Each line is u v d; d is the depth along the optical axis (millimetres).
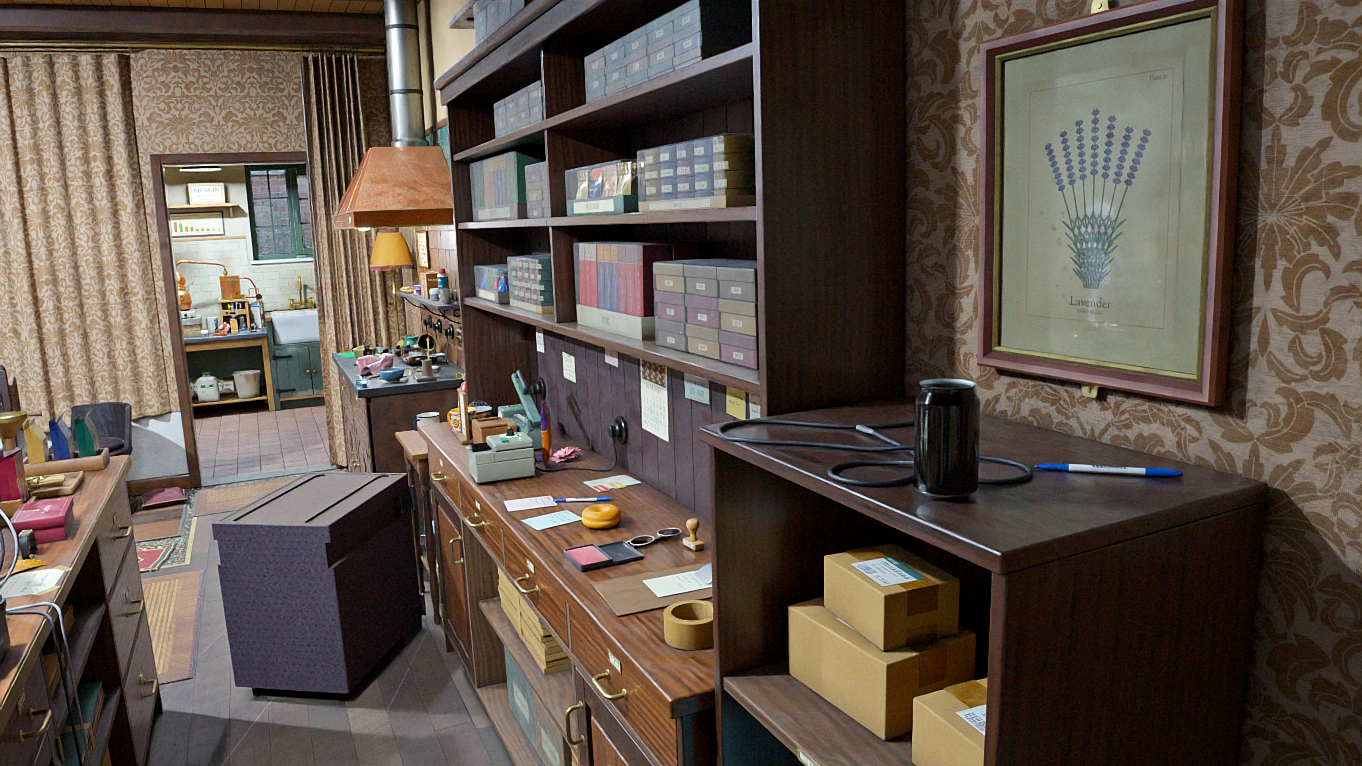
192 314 8077
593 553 1961
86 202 5363
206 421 8032
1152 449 1090
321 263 6022
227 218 8516
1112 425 1141
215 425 7849
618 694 1628
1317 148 875
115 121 5367
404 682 3274
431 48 4664
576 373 2977
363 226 4129
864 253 1422
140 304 5579
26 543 1962
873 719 1186
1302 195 894
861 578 1227
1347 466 879
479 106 3248
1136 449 1111
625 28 2183
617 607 1705
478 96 3236
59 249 5355
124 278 5531
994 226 1257
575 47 2274
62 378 5445
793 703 1275
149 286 5607
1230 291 965
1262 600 978
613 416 2706
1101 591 853
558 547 2044
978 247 1322
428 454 3359
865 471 1048
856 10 1352
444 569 3338
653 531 2130
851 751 1153
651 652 1530
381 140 6100
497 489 2509
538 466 2734
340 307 6043
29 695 1574
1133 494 926
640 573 1878
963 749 1020
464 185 3268
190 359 8554
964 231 1344
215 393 8210
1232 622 958
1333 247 872
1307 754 941
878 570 1250
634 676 1505
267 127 5785
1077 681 858
